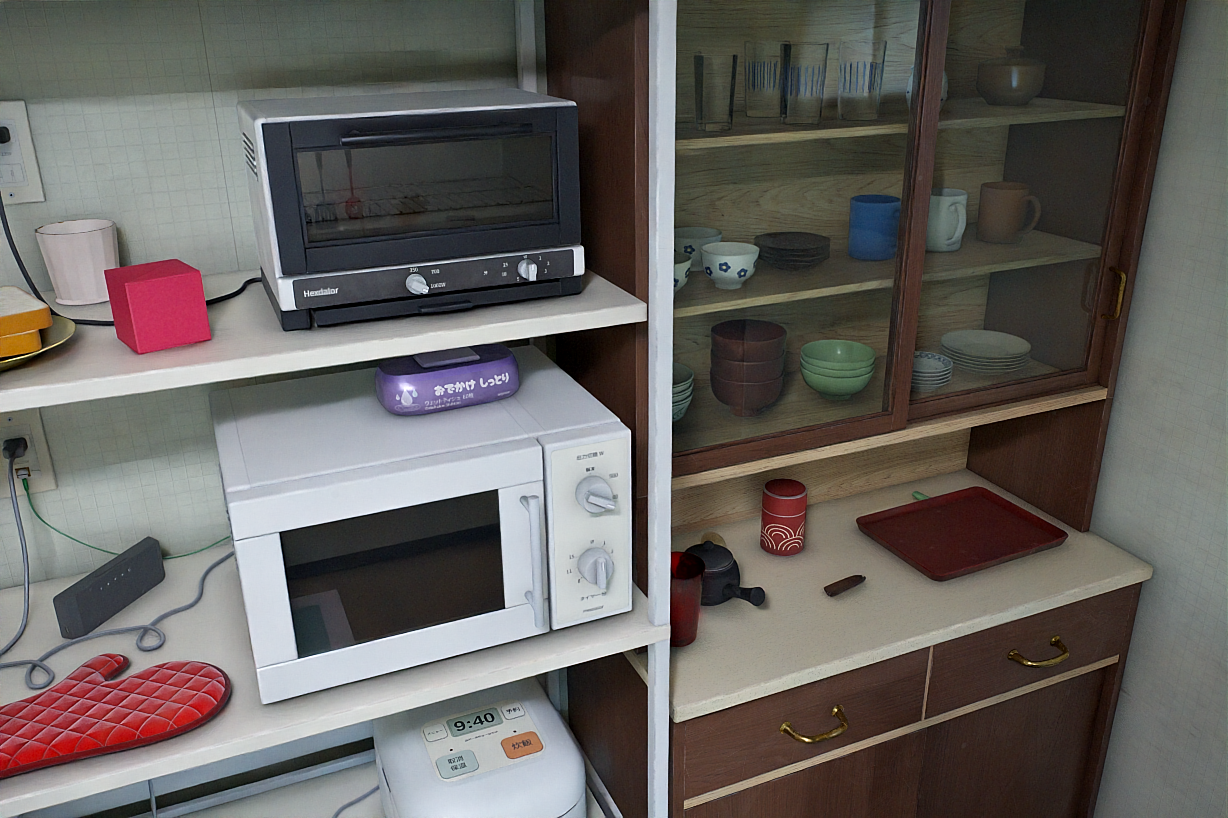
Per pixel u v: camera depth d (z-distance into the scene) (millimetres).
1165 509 1654
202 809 1563
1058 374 1662
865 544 1761
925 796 1699
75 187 1256
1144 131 1546
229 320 1146
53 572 1403
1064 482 1803
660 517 1216
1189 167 1520
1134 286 1641
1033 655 1651
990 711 1691
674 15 1012
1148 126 1538
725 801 1480
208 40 1259
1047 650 1662
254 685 1173
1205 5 1457
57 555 1397
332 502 1069
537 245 1167
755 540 1779
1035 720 1750
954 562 1689
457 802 1284
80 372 991
